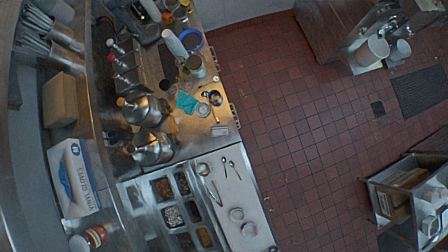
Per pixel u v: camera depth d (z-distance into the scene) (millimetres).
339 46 1562
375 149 2031
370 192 1743
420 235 1054
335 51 1675
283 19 2189
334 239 1931
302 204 1978
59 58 453
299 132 2054
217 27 2006
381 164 2014
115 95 1066
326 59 1856
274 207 1977
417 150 1767
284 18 2190
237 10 1816
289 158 2028
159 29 1167
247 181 1112
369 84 2108
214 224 1011
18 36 315
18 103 371
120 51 975
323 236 1937
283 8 2003
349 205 1970
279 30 2172
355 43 1592
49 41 424
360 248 1912
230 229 1083
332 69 2124
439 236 1045
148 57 1189
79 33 529
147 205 954
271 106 2081
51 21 422
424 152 1659
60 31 459
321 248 1923
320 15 1571
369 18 1112
